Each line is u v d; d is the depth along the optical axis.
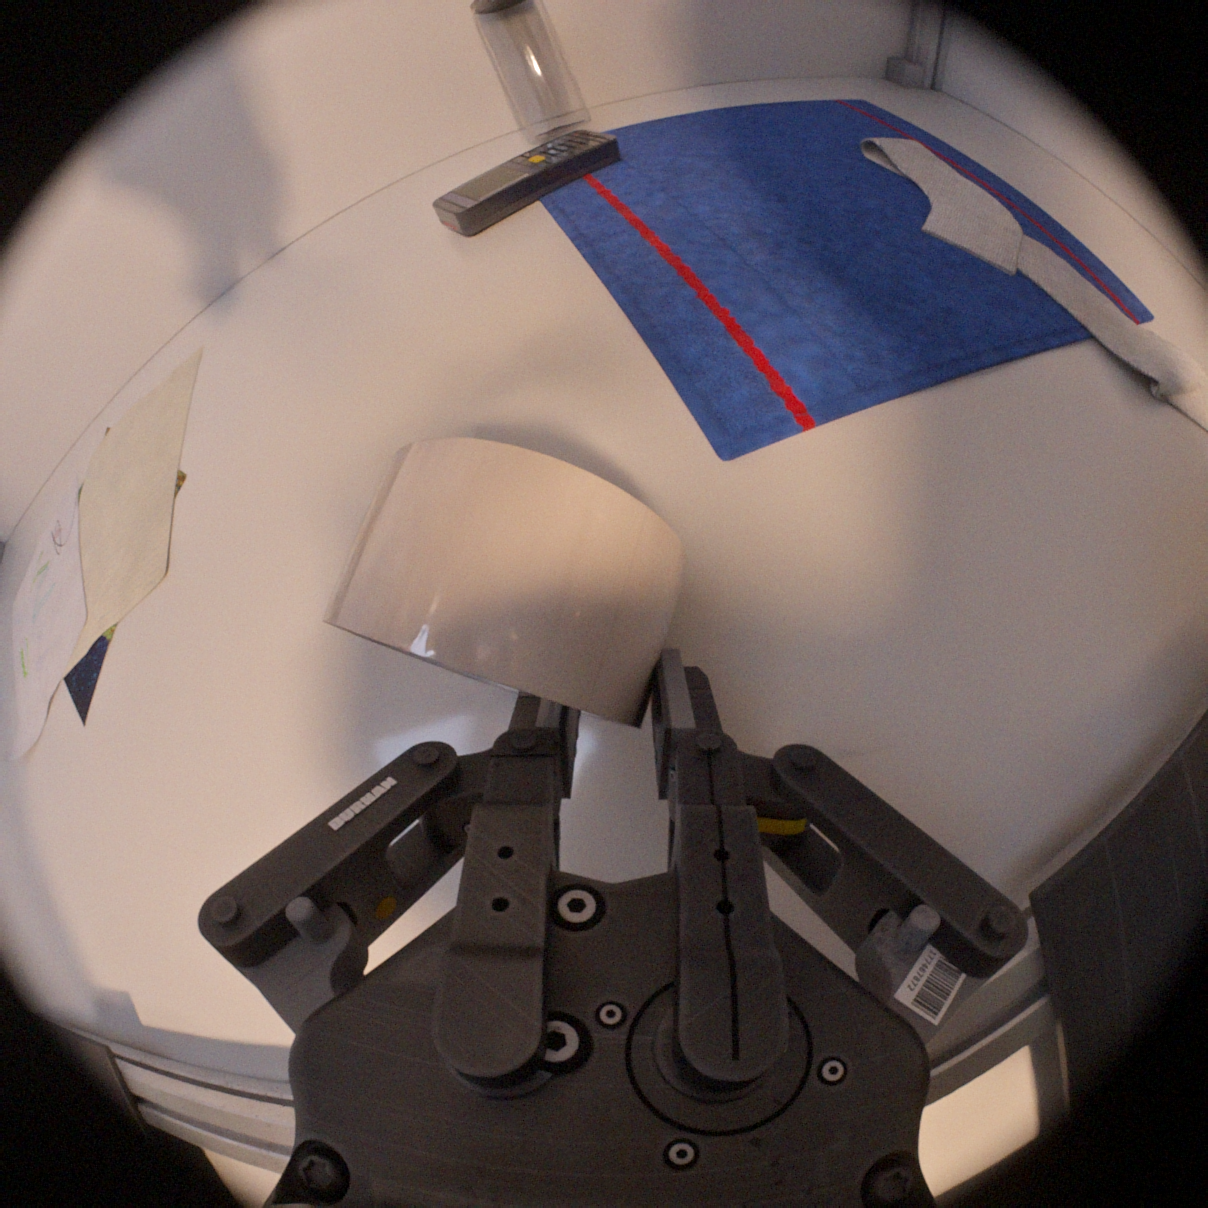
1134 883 0.077
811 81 0.328
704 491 0.192
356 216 0.350
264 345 0.303
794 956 0.052
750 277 0.220
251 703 0.205
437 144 0.341
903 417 0.185
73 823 0.215
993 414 0.177
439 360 0.245
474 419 0.226
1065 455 0.164
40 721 0.255
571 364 0.225
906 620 0.162
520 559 0.097
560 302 0.242
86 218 0.199
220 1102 0.110
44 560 0.322
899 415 0.186
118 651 0.244
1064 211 0.213
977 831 0.134
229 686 0.211
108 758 0.220
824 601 0.171
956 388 0.185
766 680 0.167
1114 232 0.199
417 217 0.317
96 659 0.248
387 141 0.316
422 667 0.193
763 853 0.092
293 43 0.178
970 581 0.161
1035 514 0.161
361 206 0.358
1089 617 0.144
